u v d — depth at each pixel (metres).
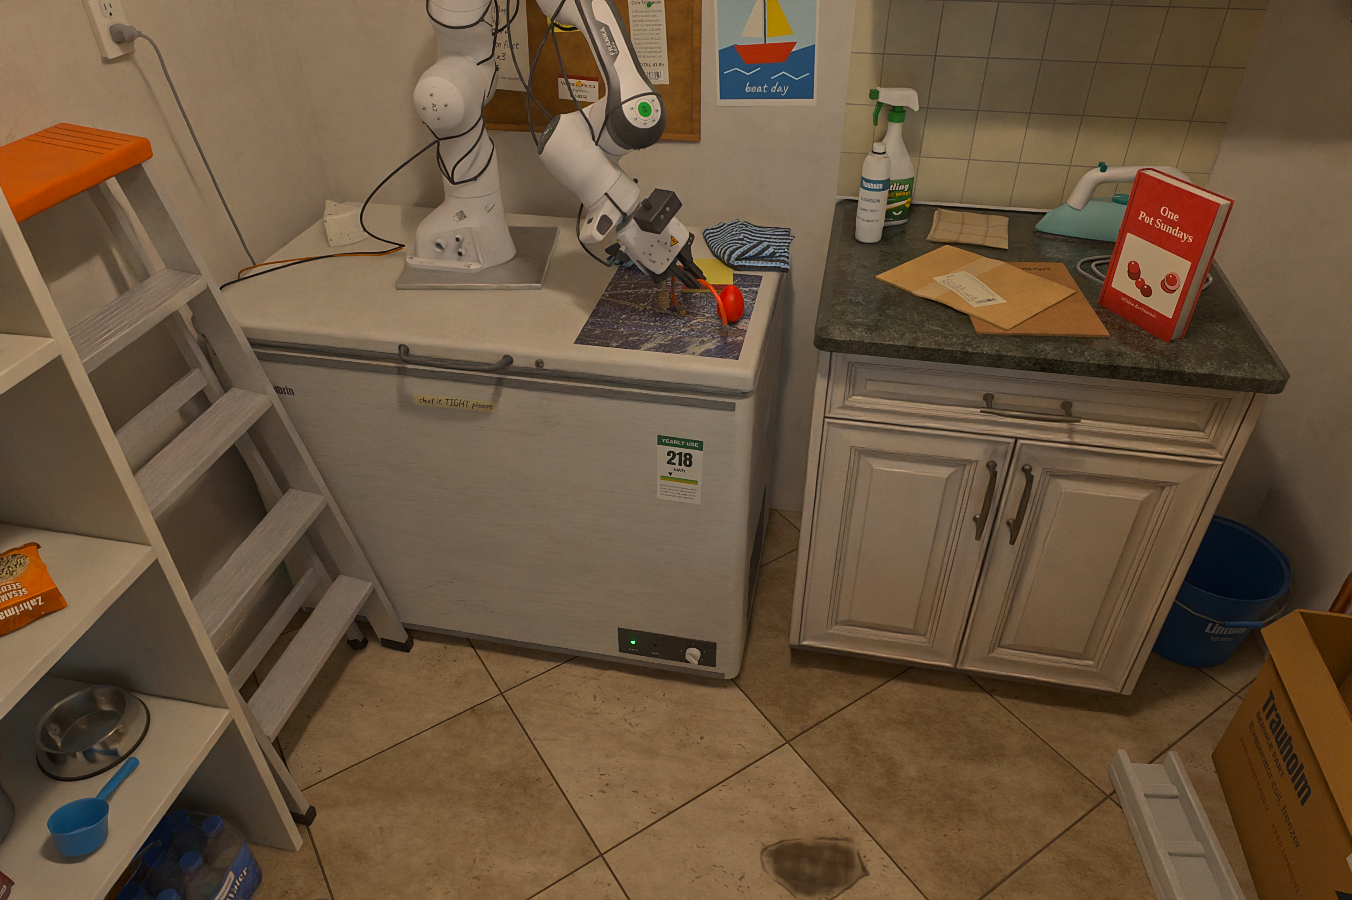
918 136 1.863
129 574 1.212
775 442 2.403
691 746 1.909
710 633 1.913
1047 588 1.762
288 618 1.882
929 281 1.632
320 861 1.713
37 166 1.307
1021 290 1.585
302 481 1.827
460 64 1.621
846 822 1.765
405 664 2.096
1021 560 1.739
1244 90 1.700
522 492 1.786
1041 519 1.681
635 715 1.974
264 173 1.977
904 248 1.762
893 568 1.814
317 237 1.984
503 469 1.760
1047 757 1.878
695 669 1.989
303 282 1.803
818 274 2.097
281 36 1.980
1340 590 1.711
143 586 1.313
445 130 1.623
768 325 1.685
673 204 1.443
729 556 1.771
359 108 2.092
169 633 1.372
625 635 1.969
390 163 2.158
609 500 1.750
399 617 2.103
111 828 1.295
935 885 1.662
